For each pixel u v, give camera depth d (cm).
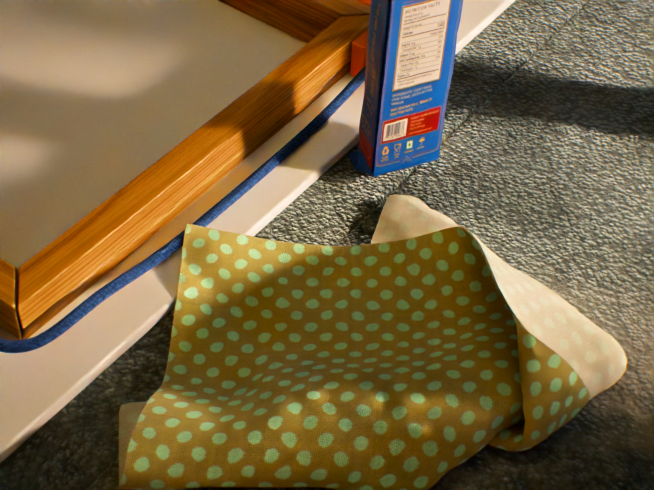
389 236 50.6
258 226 50.8
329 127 55.2
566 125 56.8
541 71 59.7
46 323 46.5
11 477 42.4
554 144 55.8
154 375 45.7
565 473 43.3
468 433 41.9
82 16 60.5
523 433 42.4
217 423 41.8
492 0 62.8
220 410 42.7
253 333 47.0
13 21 59.9
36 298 45.1
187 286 47.9
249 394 43.6
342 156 54.8
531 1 63.8
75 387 44.5
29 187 51.7
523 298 44.1
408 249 49.7
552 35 62.0
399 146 52.3
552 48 61.0
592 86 58.9
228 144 51.6
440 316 47.5
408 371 43.6
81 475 42.5
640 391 46.0
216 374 45.5
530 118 57.1
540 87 58.8
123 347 46.1
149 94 56.4
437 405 41.9
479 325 46.5
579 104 57.9
